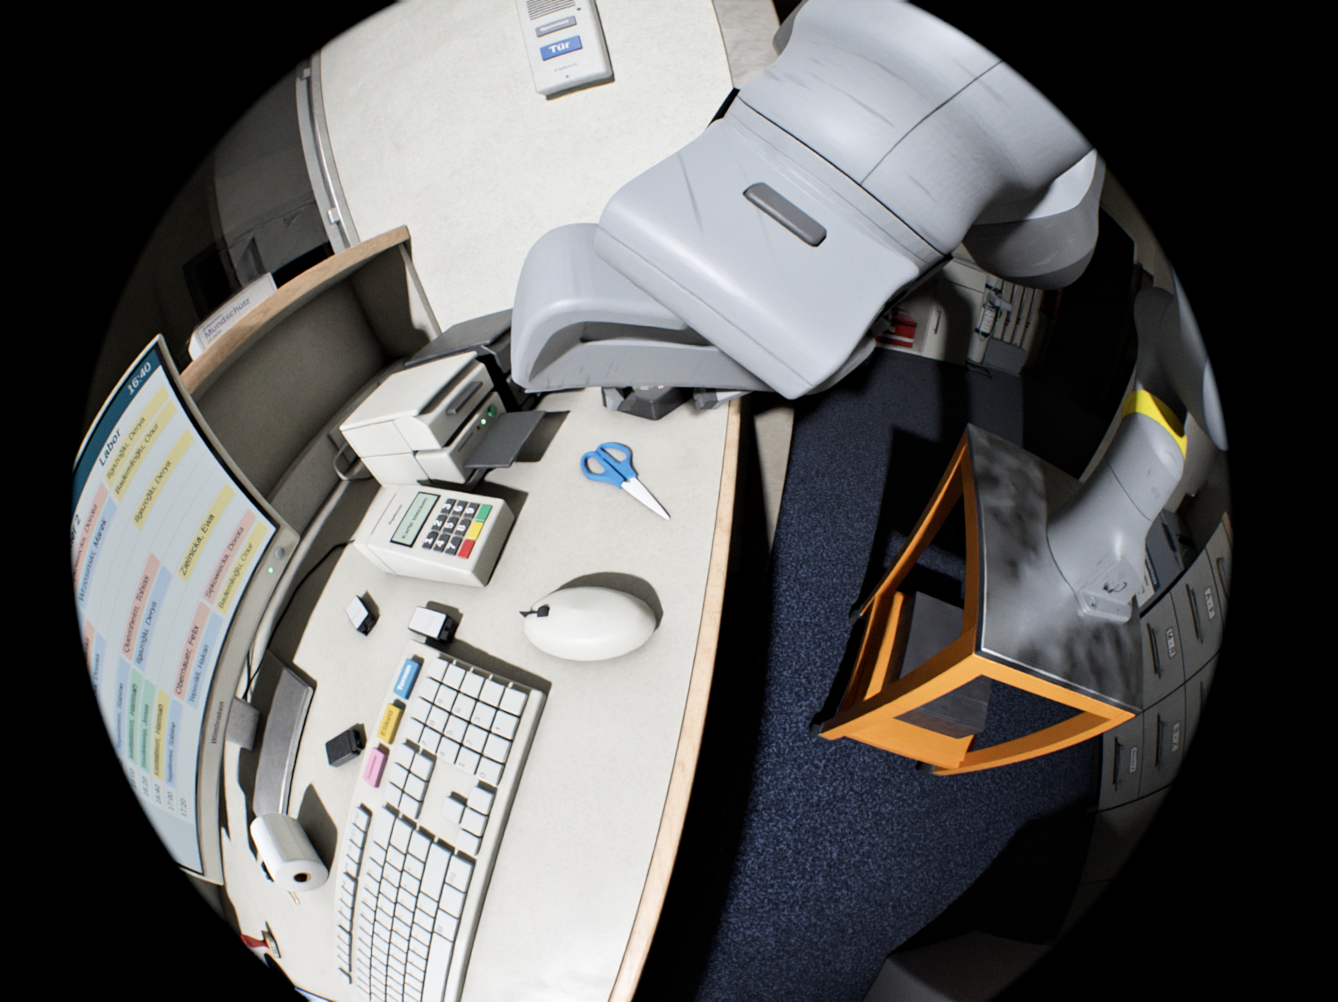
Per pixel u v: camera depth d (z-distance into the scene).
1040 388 1.580
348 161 0.232
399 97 0.152
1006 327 1.491
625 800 0.195
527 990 0.086
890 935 0.331
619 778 0.205
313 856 0.119
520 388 0.467
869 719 0.484
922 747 0.526
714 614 0.272
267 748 0.194
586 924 0.135
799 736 0.787
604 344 0.141
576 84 0.200
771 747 0.785
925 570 0.995
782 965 0.365
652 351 0.152
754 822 0.668
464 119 0.233
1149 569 0.288
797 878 0.544
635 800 0.194
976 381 1.651
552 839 0.179
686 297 0.066
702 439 0.401
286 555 0.283
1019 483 0.324
